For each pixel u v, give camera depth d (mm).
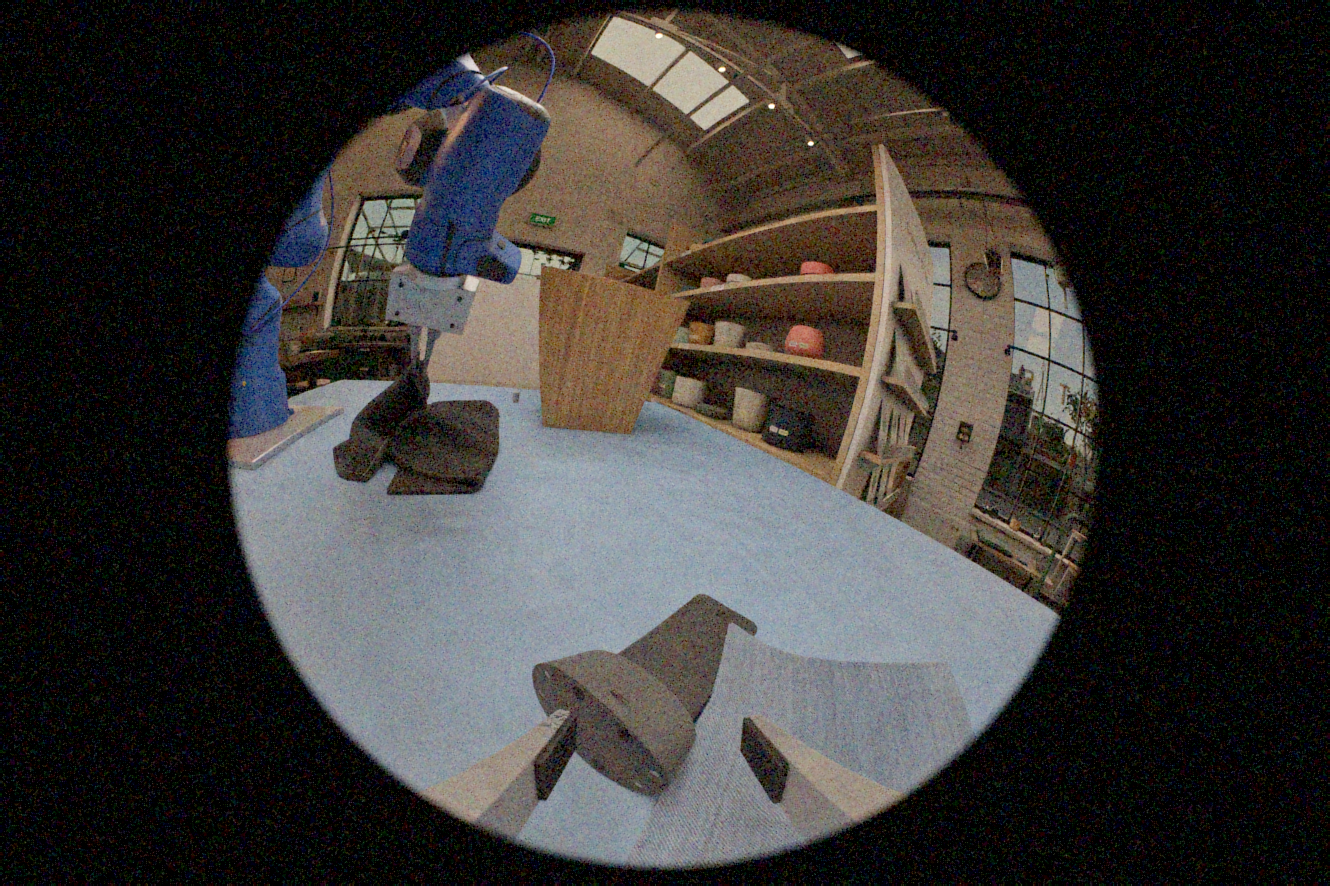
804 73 846
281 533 65
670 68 1270
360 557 110
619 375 529
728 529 297
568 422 536
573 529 240
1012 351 1001
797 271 1018
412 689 58
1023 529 932
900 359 554
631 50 1022
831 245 702
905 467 1961
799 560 254
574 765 57
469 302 228
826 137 1589
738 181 3220
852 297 630
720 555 247
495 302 1249
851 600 193
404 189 1416
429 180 103
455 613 116
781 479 508
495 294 1232
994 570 1049
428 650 84
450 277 187
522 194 2319
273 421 131
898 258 454
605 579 189
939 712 56
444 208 123
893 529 353
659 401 1327
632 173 2834
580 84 1649
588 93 1809
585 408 535
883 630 151
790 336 801
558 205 2617
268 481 83
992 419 1252
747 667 119
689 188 3316
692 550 248
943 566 242
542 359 457
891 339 519
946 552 280
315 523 102
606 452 461
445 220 131
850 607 184
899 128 903
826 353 960
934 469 1758
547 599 156
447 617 111
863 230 536
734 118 1961
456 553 163
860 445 570
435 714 53
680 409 1188
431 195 111
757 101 1584
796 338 776
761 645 138
